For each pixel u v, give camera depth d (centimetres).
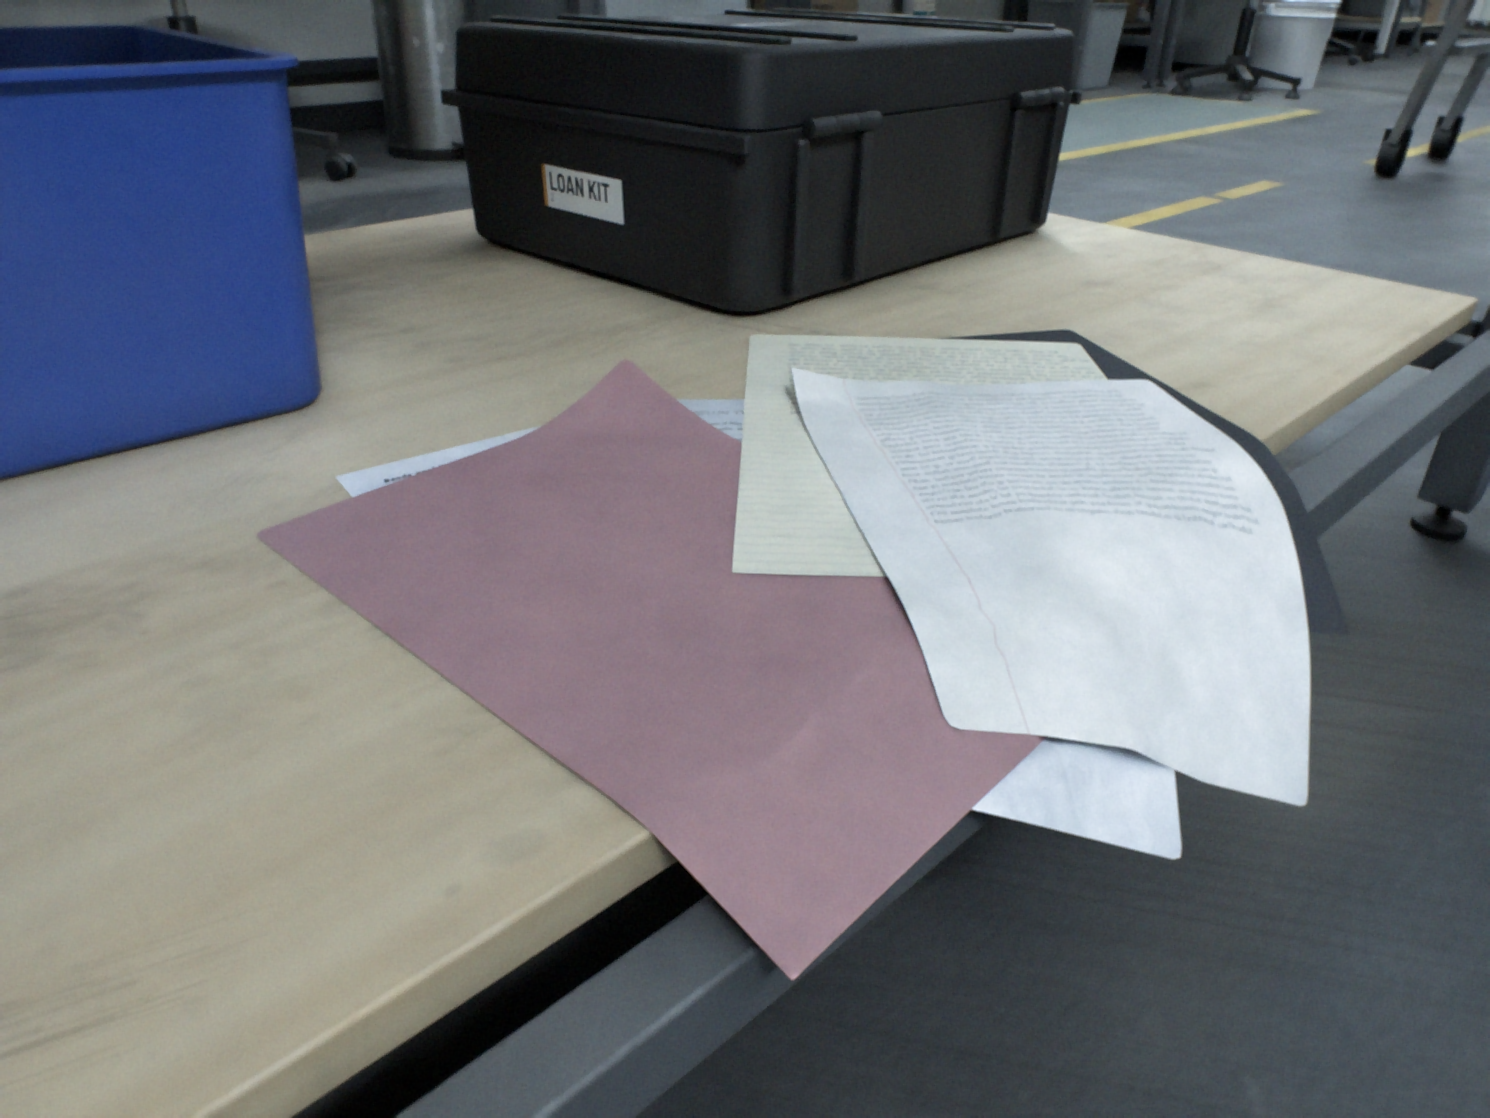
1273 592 46.0
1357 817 57.6
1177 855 37.2
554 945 49.4
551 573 40.4
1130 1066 44.3
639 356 62.5
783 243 67.8
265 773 30.4
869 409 55.2
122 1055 22.5
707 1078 43.6
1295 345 66.9
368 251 83.7
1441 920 51.4
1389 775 60.7
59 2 222.4
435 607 38.2
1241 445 52.5
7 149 41.5
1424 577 80.8
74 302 45.3
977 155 80.5
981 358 63.0
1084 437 52.5
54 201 43.2
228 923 25.6
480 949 25.5
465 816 29.1
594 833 28.6
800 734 32.3
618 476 47.9
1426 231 190.5
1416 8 670.7
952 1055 44.7
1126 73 465.5
